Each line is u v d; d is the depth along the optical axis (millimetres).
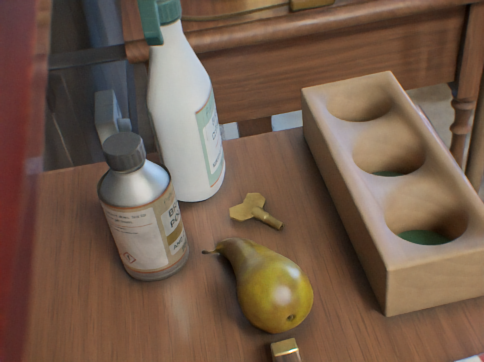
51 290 600
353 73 1012
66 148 1010
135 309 575
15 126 160
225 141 740
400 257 509
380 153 644
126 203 531
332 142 620
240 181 687
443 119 2026
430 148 601
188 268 604
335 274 583
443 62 1030
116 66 1909
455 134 1139
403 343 526
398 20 965
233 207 644
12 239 134
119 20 2296
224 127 1608
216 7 933
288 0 929
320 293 569
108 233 647
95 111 1343
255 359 526
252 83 990
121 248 574
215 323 556
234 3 937
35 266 623
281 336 540
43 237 651
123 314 572
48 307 585
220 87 985
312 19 900
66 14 1259
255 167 702
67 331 564
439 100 2099
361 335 534
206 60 950
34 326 571
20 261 134
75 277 609
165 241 567
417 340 527
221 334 547
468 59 1015
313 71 996
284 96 1016
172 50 578
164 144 620
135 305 578
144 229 548
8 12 198
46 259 629
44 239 649
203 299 576
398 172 656
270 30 896
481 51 1010
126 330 559
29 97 168
